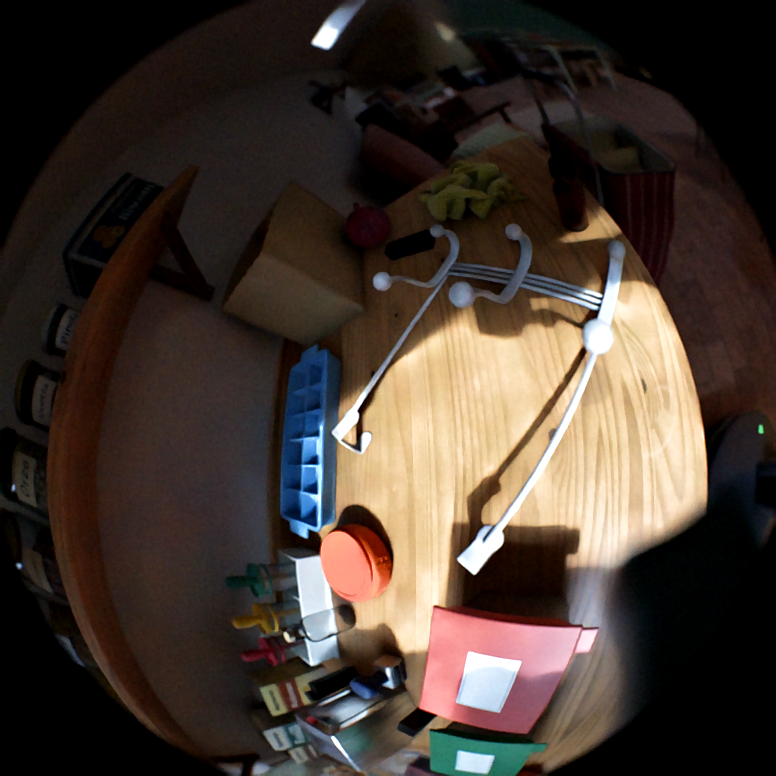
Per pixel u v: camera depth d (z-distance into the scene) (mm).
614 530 123
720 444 243
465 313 266
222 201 395
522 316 220
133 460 227
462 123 844
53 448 69
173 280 297
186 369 322
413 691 165
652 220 299
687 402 99
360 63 1687
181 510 266
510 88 1311
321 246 346
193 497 287
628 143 223
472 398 240
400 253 348
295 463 400
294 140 617
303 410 430
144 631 123
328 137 805
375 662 188
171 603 189
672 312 549
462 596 188
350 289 370
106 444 196
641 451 125
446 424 252
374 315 367
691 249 418
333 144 821
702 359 431
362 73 1909
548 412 188
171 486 265
